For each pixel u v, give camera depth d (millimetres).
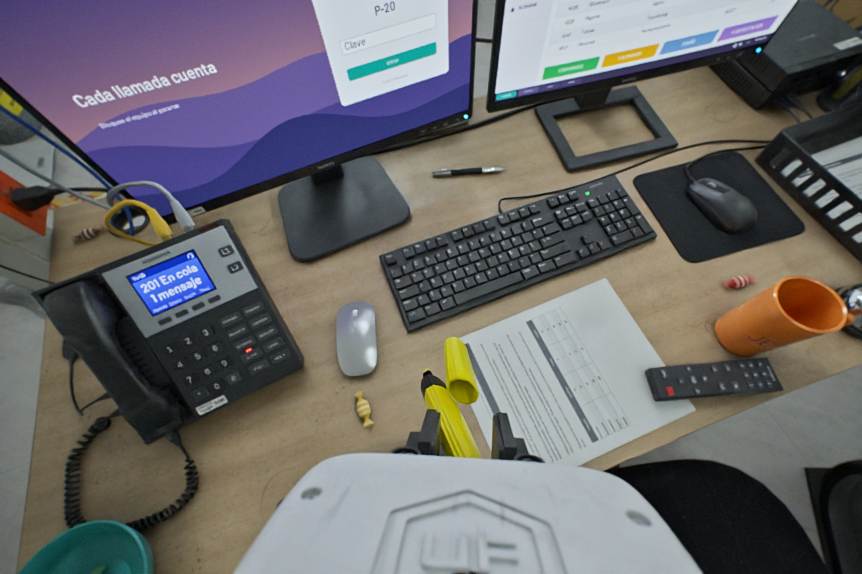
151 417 448
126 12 348
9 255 602
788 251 615
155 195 489
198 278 460
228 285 471
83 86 376
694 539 665
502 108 617
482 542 80
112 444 505
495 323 568
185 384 473
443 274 583
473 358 546
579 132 734
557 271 594
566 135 731
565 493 99
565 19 522
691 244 619
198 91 418
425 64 506
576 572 74
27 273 641
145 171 460
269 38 407
